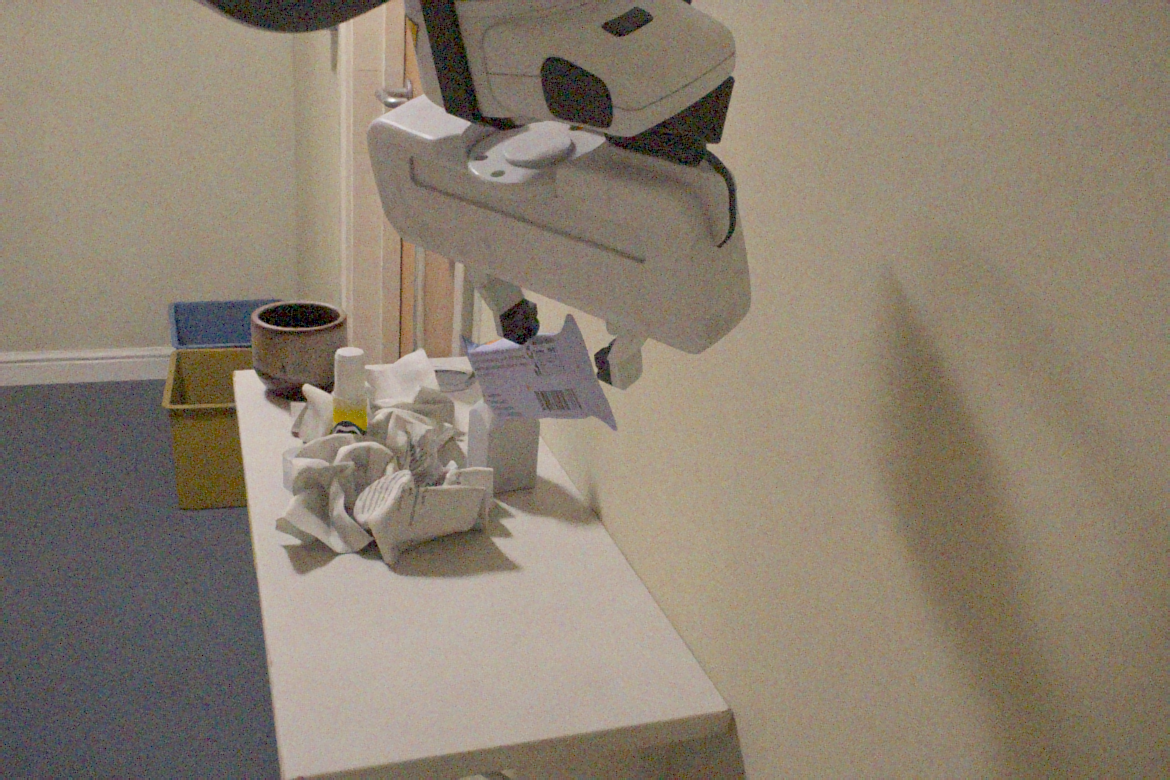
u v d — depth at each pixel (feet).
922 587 1.591
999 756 1.452
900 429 1.622
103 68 9.840
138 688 6.594
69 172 10.065
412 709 2.118
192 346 9.384
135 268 10.555
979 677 1.482
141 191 10.317
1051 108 1.307
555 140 1.607
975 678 1.490
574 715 2.139
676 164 1.423
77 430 9.755
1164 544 1.184
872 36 1.639
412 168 1.751
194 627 7.199
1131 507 1.224
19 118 9.778
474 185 1.668
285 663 2.220
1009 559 1.415
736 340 2.103
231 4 1.161
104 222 10.316
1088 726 1.301
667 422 2.434
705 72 1.357
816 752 1.897
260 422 3.271
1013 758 1.427
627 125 1.313
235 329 10.654
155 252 10.558
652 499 2.538
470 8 1.344
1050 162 1.313
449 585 2.531
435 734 2.057
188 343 10.544
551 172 1.547
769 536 2.018
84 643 6.955
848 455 1.757
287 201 10.768
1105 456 1.256
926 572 1.580
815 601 1.875
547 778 3.471
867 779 1.752
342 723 2.066
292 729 2.040
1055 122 1.302
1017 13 1.353
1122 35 1.203
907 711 1.641
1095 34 1.239
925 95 1.529
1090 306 1.266
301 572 2.534
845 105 1.715
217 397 9.483
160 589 7.571
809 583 1.891
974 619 1.486
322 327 3.338
